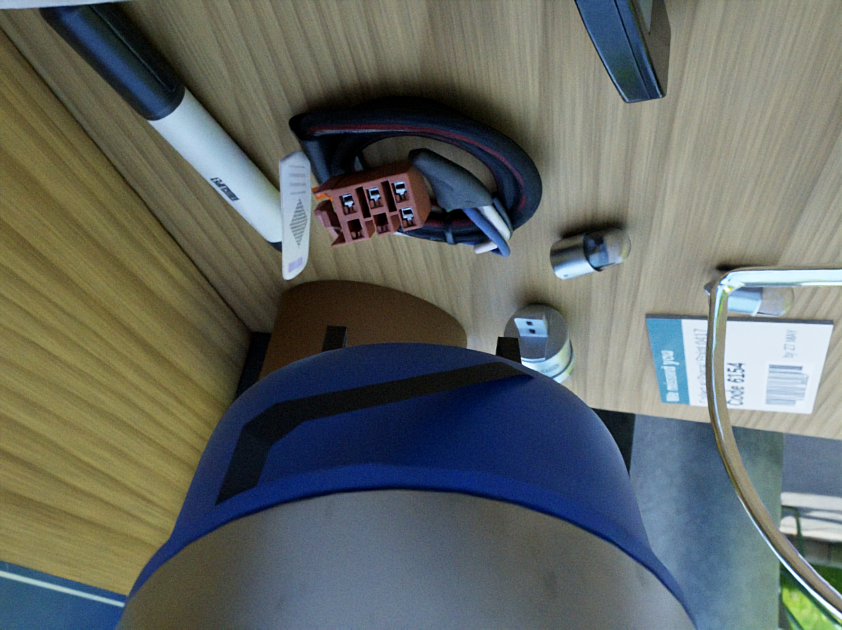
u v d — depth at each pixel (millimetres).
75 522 339
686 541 787
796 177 264
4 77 275
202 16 249
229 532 91
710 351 255
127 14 255
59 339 316
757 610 765
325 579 80
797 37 213
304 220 299
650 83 199
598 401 480
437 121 252
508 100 257
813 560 4278
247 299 443
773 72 226
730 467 236
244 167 304
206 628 79
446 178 266
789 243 298
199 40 259
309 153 285
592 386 461
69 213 314
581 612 81
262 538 87
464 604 77
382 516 86
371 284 395
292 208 290
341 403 106
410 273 378
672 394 443
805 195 271
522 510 90
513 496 91
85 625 353
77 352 328
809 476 3380
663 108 247
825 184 264
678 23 217
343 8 235
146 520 393
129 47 248
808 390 405
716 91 236
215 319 438
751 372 399
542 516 90
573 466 122
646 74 197
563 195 298
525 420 126
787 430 465
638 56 191
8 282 287
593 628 80
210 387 441
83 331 330
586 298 367
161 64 263
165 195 355
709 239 306
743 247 306
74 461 334
